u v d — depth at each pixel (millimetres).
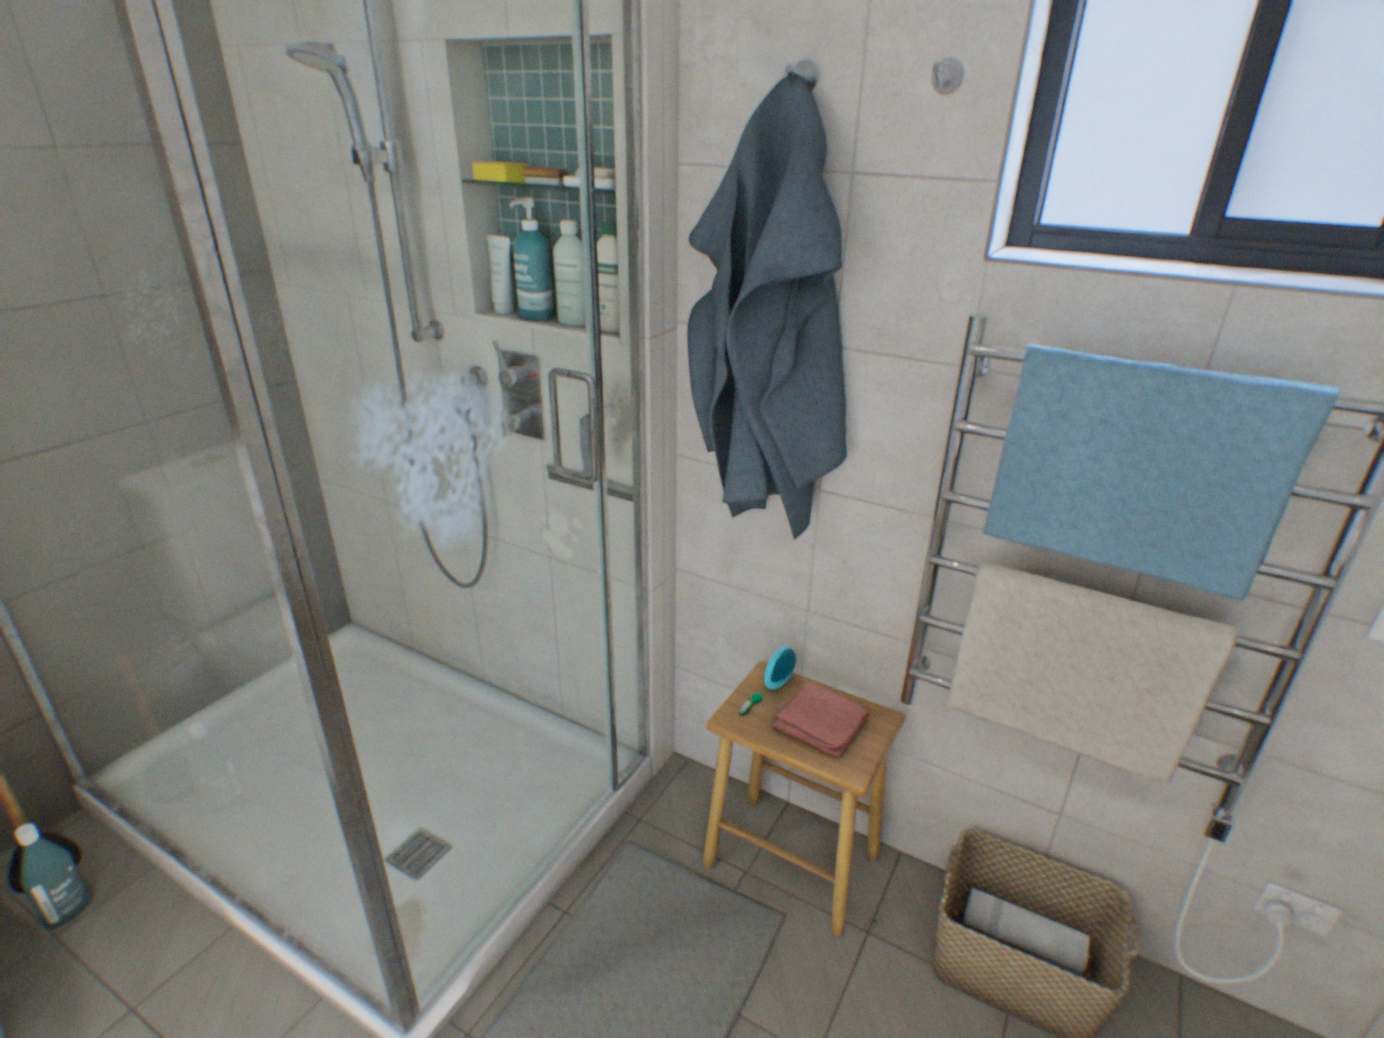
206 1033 1505
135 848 1861
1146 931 1647
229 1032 1508
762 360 1423
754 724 1652
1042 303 1271
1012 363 1331
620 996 1580
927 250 1327
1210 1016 1571
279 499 944
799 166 1256
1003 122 1198
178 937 1678
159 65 727
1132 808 1549
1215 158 1211
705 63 1391
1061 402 1211
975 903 1689
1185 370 1113
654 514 1749
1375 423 1112
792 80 1273
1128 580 1377
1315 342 1114
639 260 1476
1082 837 1634
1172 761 1347
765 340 1410
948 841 1821
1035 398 1227
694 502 1801
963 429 1310
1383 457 1055
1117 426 1185
